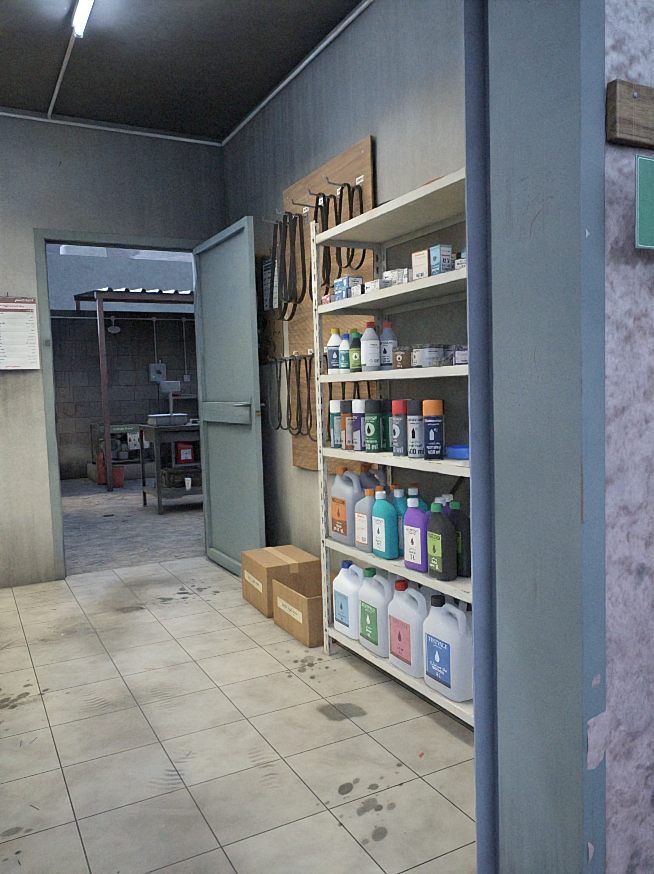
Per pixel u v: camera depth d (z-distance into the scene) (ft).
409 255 9.247
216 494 14.856
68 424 30.974
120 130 14.025
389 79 9.398
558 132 3.637
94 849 5.647
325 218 10.268
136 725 7.743
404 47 9.053
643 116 3.634
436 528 7.257
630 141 3.622
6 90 12.396
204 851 5.579
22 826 5.980
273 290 12.353
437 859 5.398
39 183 13.441
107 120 13.890
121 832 5.855
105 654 9.899
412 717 7.726
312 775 6.628
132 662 9.571
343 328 10.729
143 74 11.944
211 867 5.389
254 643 10.146
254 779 6.591
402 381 9.580
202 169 14.926
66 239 13.712
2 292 13.239
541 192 3.767
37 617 11.666
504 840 4.379
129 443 30.379
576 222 3.571
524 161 3.863
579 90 3.501
